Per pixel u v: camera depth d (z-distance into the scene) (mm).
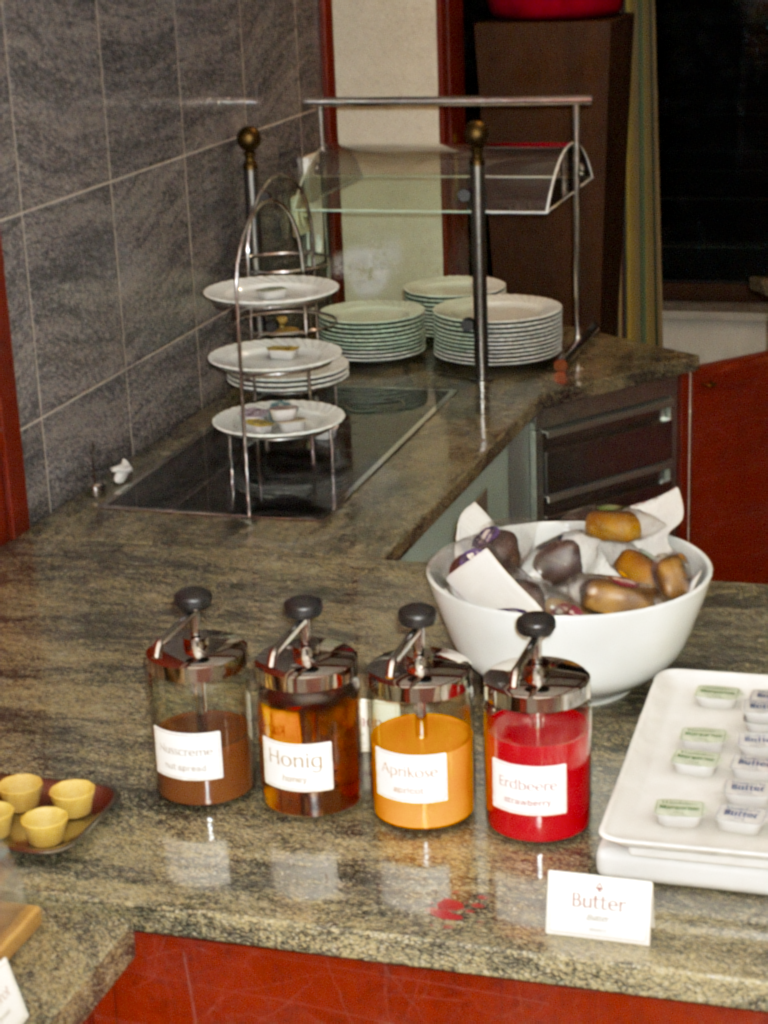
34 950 1659
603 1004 1678
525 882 1741
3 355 2682
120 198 3047
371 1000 1748
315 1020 1773
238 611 2433
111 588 2533
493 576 1992
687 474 3740
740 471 3829
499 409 3332
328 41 3937
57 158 2829
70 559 2652
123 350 3089
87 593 2518
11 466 2723
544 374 3560
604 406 3571
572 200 5004
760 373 3793
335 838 1836
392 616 2395
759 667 2196
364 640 2321
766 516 3901
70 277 2892
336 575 2548
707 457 3770
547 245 5066
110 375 3047
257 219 3498
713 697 1968
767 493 3886
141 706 2156
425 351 3776
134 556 2654
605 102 4889
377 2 4787
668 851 1704
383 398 3427
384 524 2747
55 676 2250
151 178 3158
